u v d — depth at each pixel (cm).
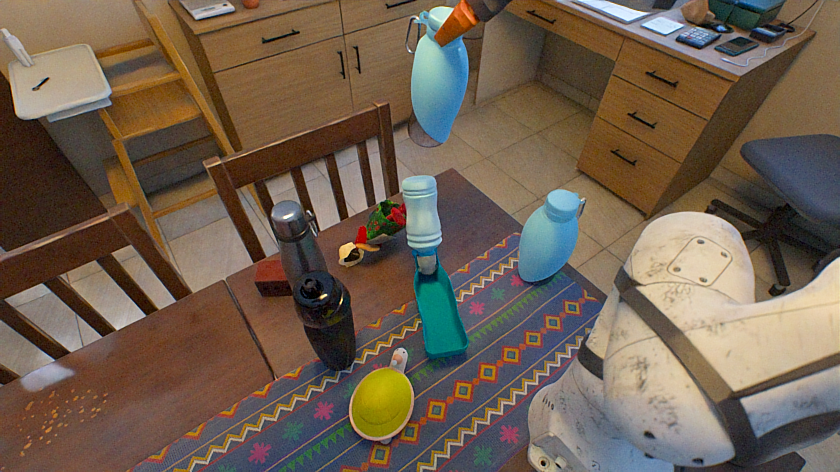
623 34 161.6
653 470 52.9
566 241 69.0
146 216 164.4
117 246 74.3
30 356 151.9
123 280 78.9
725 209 185.9
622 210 200.2
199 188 210.5
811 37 158.1
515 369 70.4
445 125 66.8
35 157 162.7
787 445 52.0
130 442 63.1
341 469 60.6
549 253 70.5
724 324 30.5
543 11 187.4
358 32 184.7
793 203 141.1
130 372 70.3
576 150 230.4
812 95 168.6
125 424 64.8
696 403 29.1
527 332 74.9
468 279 82.3
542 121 248.6
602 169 200.3
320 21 171.5
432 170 219.5
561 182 213.2
